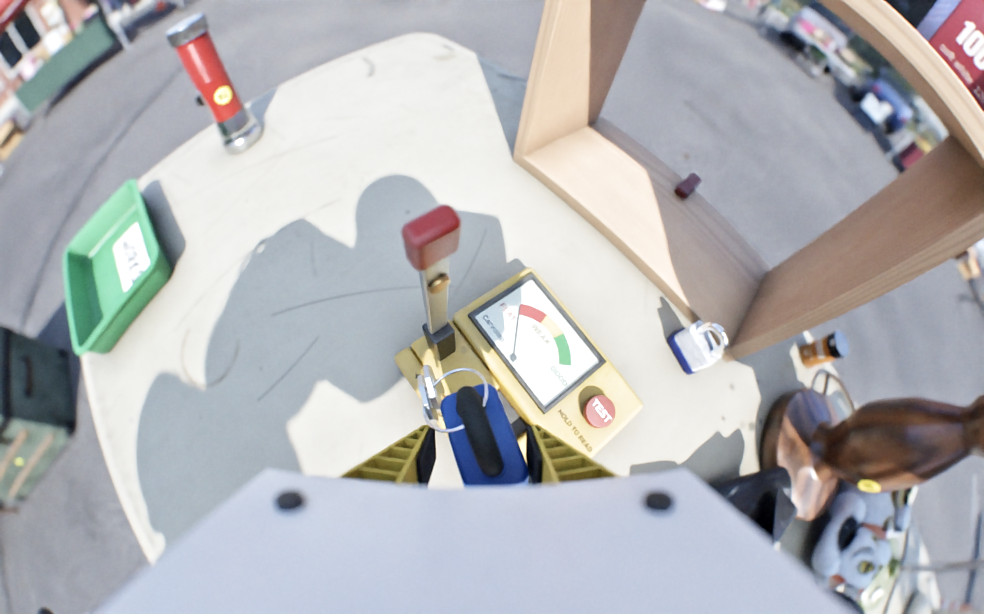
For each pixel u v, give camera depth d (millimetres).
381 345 263
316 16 1928
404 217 310
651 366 286
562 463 100
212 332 242
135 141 1224
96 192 1050
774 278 297
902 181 137
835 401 303
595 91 320
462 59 443
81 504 547
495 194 334
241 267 269
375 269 286
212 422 215
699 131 1744
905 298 1675
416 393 229
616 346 289
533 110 281
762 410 284
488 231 315
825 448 218
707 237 337
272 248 281
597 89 319
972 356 1862
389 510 51
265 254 278
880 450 150
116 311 195
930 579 194
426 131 361
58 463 561
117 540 557
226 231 281
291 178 315
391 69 414
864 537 175
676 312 311
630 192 342
